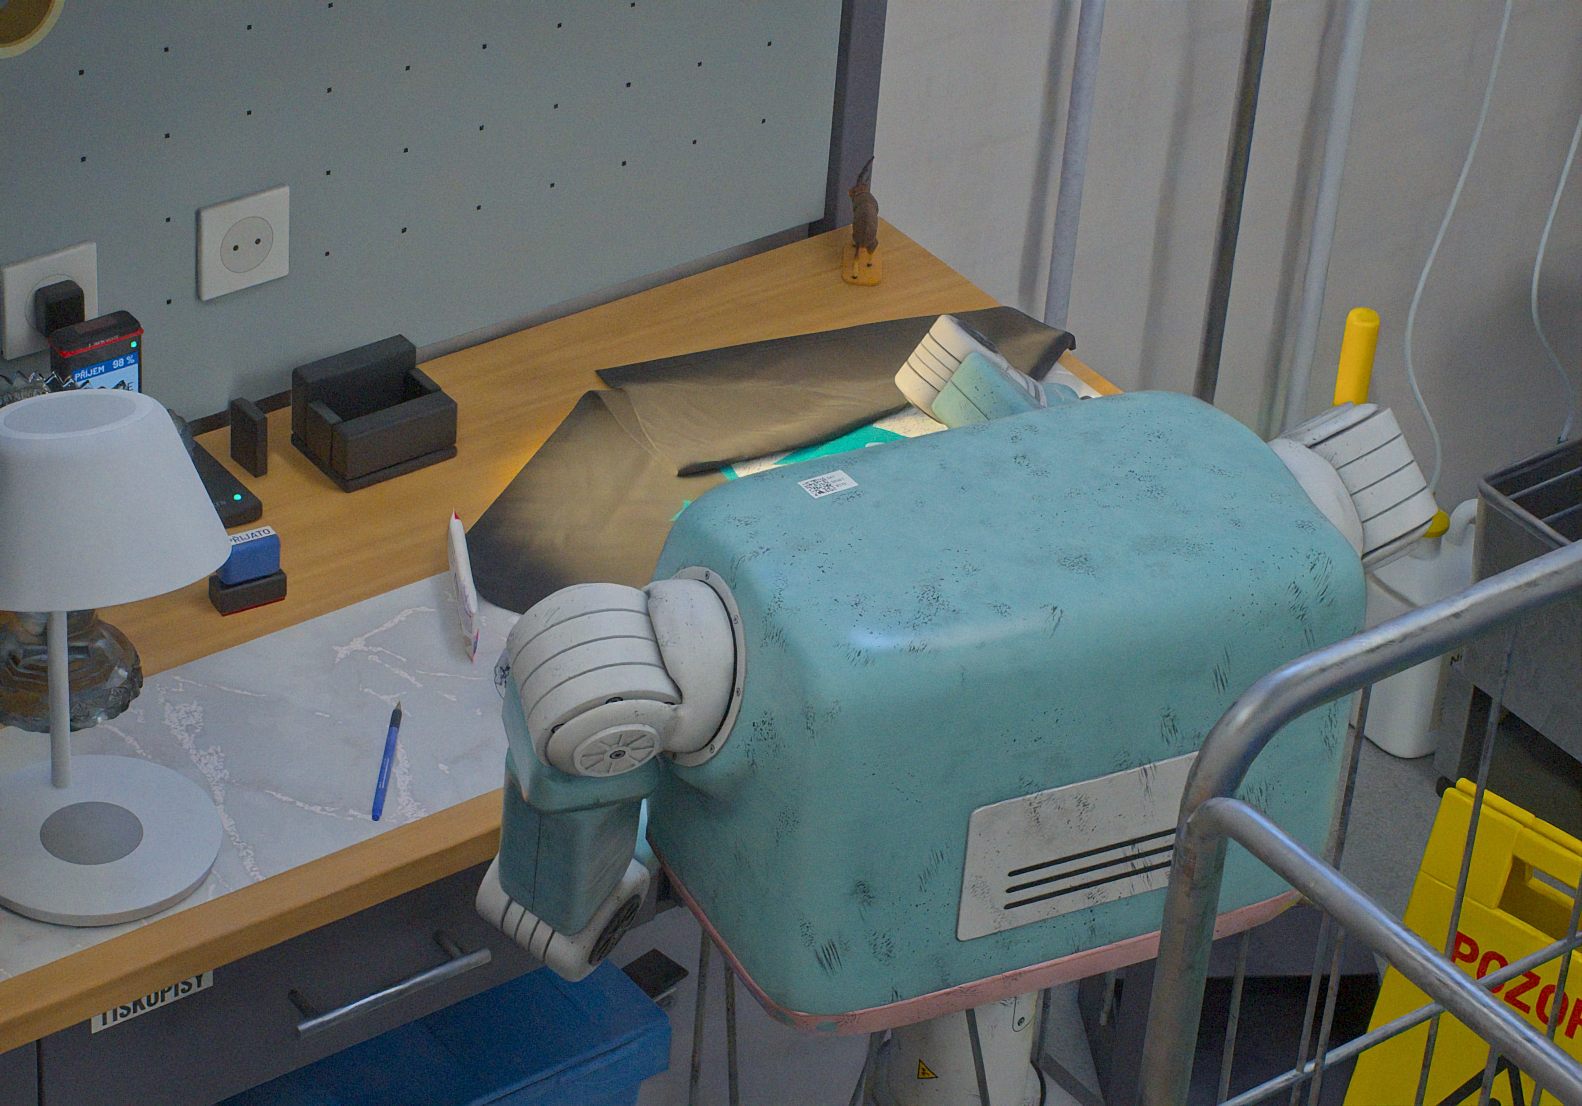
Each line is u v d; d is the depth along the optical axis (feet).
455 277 12.395
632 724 8.852
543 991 12.151
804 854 8.889
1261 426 15.409
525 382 12.341
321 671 11.154
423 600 11.439
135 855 10.407
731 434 12.148
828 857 8.883
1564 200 15.855
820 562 8.946
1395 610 15.903
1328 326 15.362
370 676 11.151
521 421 12.175
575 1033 12.015
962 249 13.987
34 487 9.713
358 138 11.922
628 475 11.975
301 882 10.460
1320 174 14.691
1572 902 12.777
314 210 11.952
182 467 9.891
